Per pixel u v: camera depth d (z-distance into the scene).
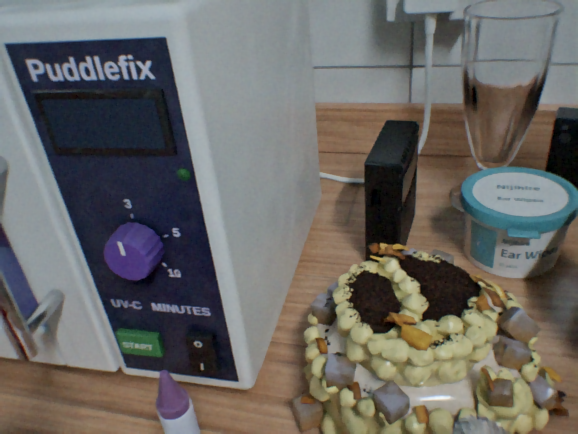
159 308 0.306
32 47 0.231
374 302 0.285
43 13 0.226
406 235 0.461
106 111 0.238
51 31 0.226
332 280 0.440
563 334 0.367
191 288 0.291
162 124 0.235
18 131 0.260
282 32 0.356
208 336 0.304
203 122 0.237
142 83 0.228
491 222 0.396
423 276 0.299
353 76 0.605
